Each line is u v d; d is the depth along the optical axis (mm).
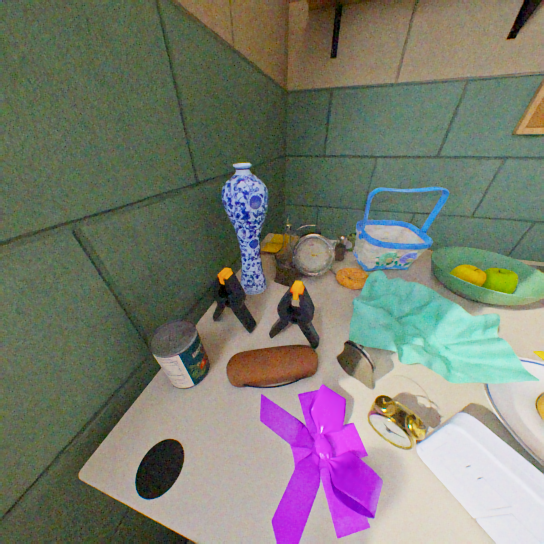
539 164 800
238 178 363
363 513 205
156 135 308
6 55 165
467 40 681
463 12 653
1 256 180
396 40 724
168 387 329
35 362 214
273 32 654
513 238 964
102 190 249
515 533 179
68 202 219
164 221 349
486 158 833
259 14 549
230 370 315
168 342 286
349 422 286
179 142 353
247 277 493
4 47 164
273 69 702
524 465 173
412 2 669
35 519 236
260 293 525
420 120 823
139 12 257
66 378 244
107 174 251
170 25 301
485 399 309
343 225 1159
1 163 172
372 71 783
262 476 241
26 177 187
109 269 272
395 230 638
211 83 408
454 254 586
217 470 246
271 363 319
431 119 813
